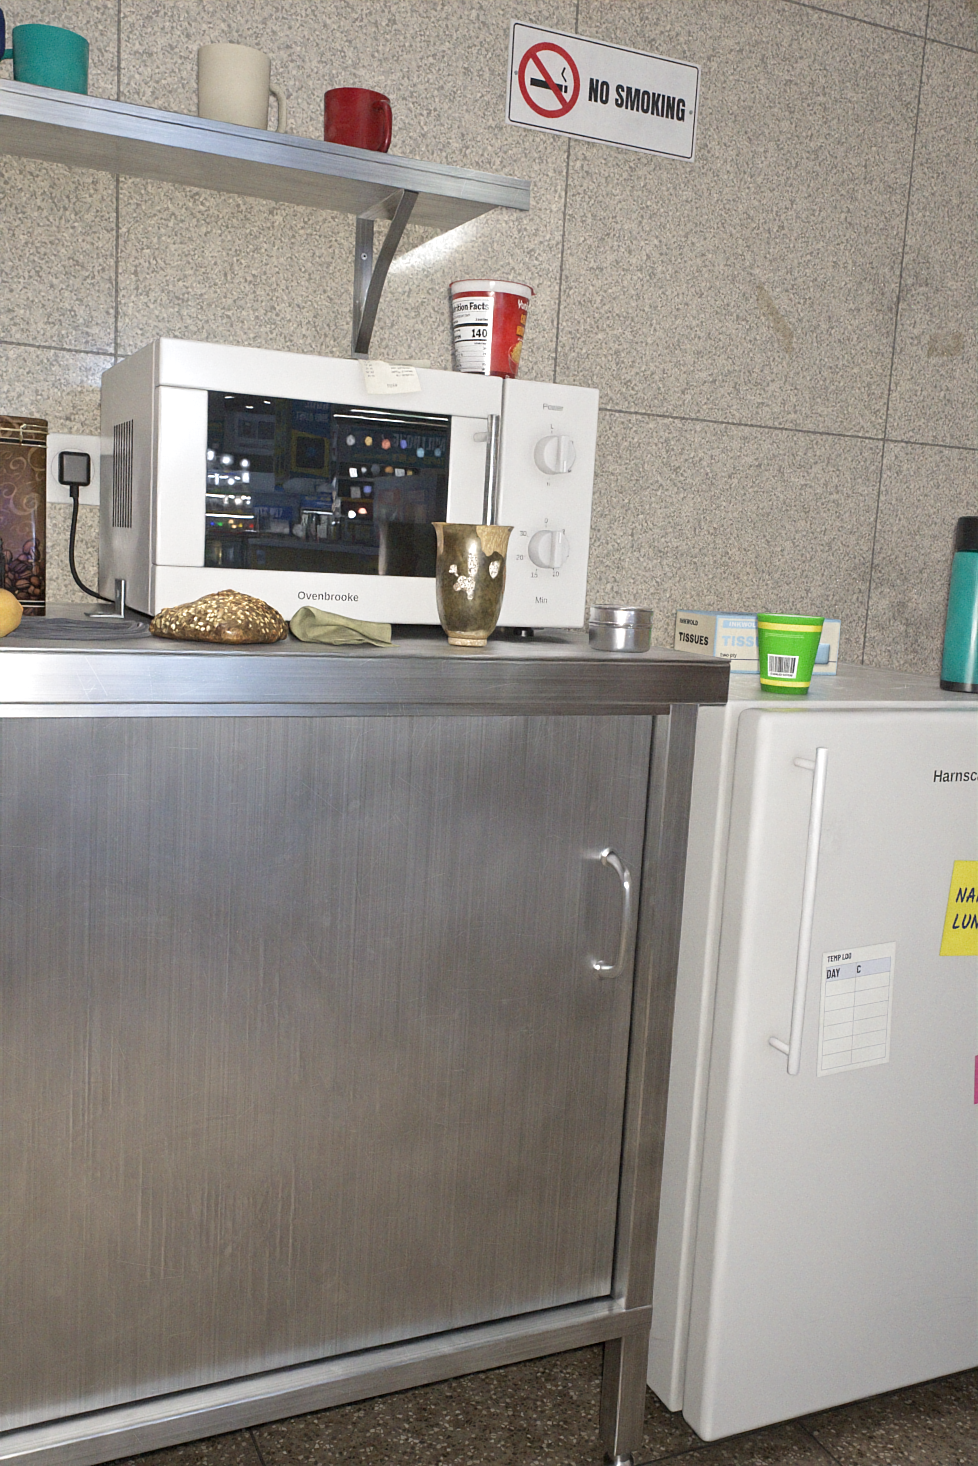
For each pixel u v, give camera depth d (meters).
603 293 1.842
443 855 1.246
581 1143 1.364
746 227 1.923
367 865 1.215
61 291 1.547
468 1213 1.318
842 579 2.095
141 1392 1.199
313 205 1.641
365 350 1.702
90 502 1.586
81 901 1.109
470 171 1.485
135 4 1.535
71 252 1.545
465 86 1.715
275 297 1.652
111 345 1.579
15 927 1.089
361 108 1.522
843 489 2.069
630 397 1.885
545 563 1.350
